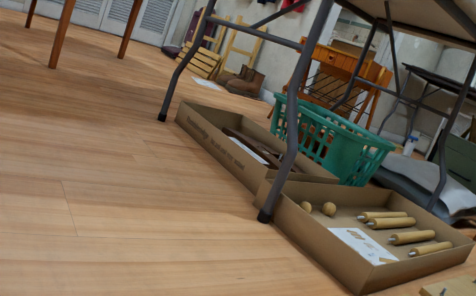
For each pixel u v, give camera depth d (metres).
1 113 0.932
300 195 1.072
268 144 1.479
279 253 0.788
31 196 0.644
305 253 0.828
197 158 1.168
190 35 3.733
